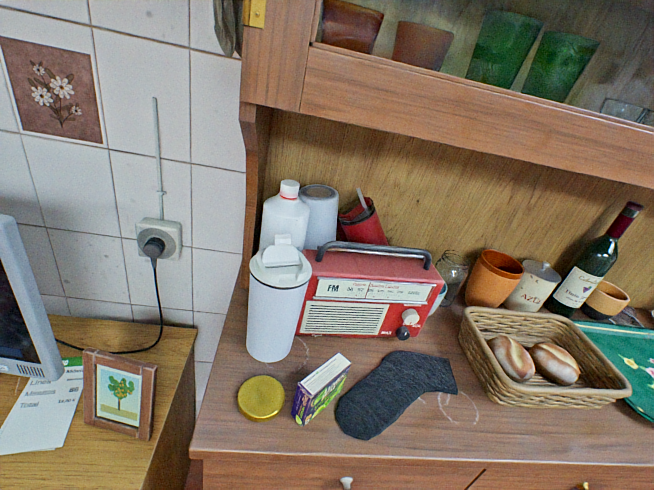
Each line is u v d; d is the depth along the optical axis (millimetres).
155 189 692
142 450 616
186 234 755
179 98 601
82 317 828
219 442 429
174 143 644
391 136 646
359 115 347
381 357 605
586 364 655
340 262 561
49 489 541
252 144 428
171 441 803
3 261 478
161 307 869
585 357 661
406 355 610
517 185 720
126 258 779
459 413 541
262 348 522
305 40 307
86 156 646
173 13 533
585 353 660
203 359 986
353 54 319
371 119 349
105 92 588
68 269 785
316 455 442
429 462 472
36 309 541
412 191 713
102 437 620
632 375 706
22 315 535
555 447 525
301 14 296
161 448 718
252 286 472
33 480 546
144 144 641
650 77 615
